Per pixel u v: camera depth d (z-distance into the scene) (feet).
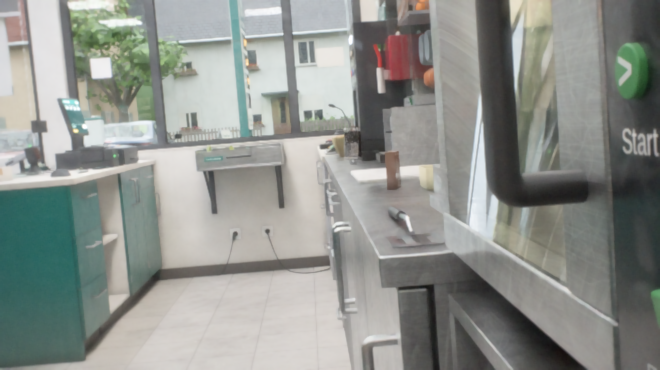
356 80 9.726
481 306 2.691
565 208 1.481
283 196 17.900
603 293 1.318
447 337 2.968
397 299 2.983
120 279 14.817
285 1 17.762
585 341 1.429
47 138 17.651
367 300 4.923
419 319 2.969
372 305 4.478
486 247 2.199
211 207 17.870
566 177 1.356
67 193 11.588
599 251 1.321
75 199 11.786
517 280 1.884
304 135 18.027
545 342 2.225
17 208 11.578
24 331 11.734
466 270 2.949
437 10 2.689
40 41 17.468
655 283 1.106
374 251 3.134
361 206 4.695
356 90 9.871
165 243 17.927
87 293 12.008
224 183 17.852
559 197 1.354
